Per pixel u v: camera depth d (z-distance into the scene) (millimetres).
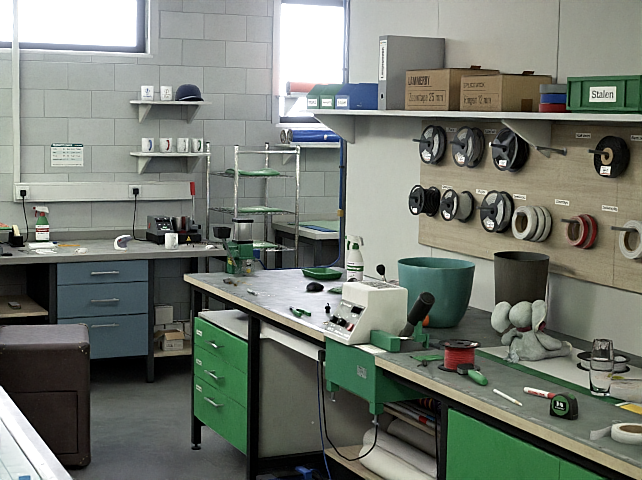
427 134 4986
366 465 4765
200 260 7856
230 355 5128
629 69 3875
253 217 7992
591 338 4105
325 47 8226
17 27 7130
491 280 4678
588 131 4047
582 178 4086
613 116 3545
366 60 5614
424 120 5080
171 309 7385
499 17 4567
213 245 7298
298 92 7741
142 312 6914
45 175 7333
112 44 7554
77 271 6713
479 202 4698
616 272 3934
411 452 4713
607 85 3599
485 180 4653
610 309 4005
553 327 4308
